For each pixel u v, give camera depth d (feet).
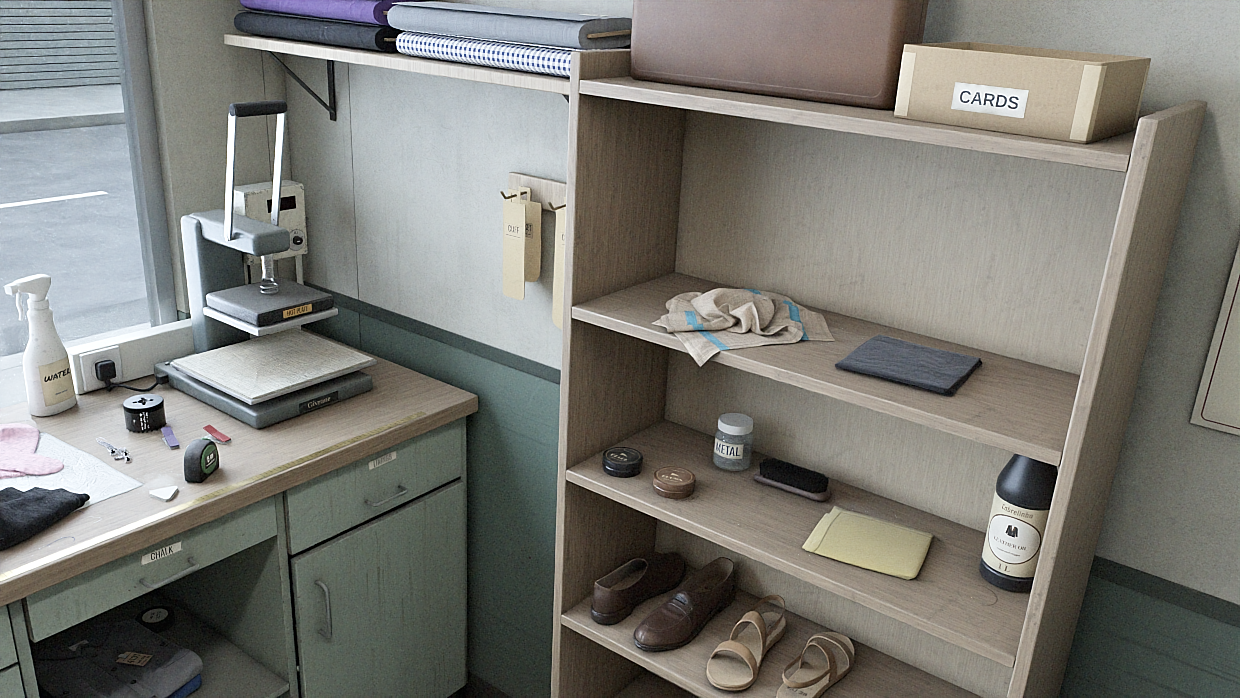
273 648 6.930
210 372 7.067
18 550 5.344
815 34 4.543
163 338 7.594
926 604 4.733
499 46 5.884
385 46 6.552
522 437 7.485
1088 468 4.242
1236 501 4.641
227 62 7.680
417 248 7.660
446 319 7.666
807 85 4.629
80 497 5.749
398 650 7.638
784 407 5.962
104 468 6.214
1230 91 4.250
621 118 5.383
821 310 5.614
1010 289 4.979
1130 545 4.984
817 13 4.512
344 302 8.380
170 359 7.684
